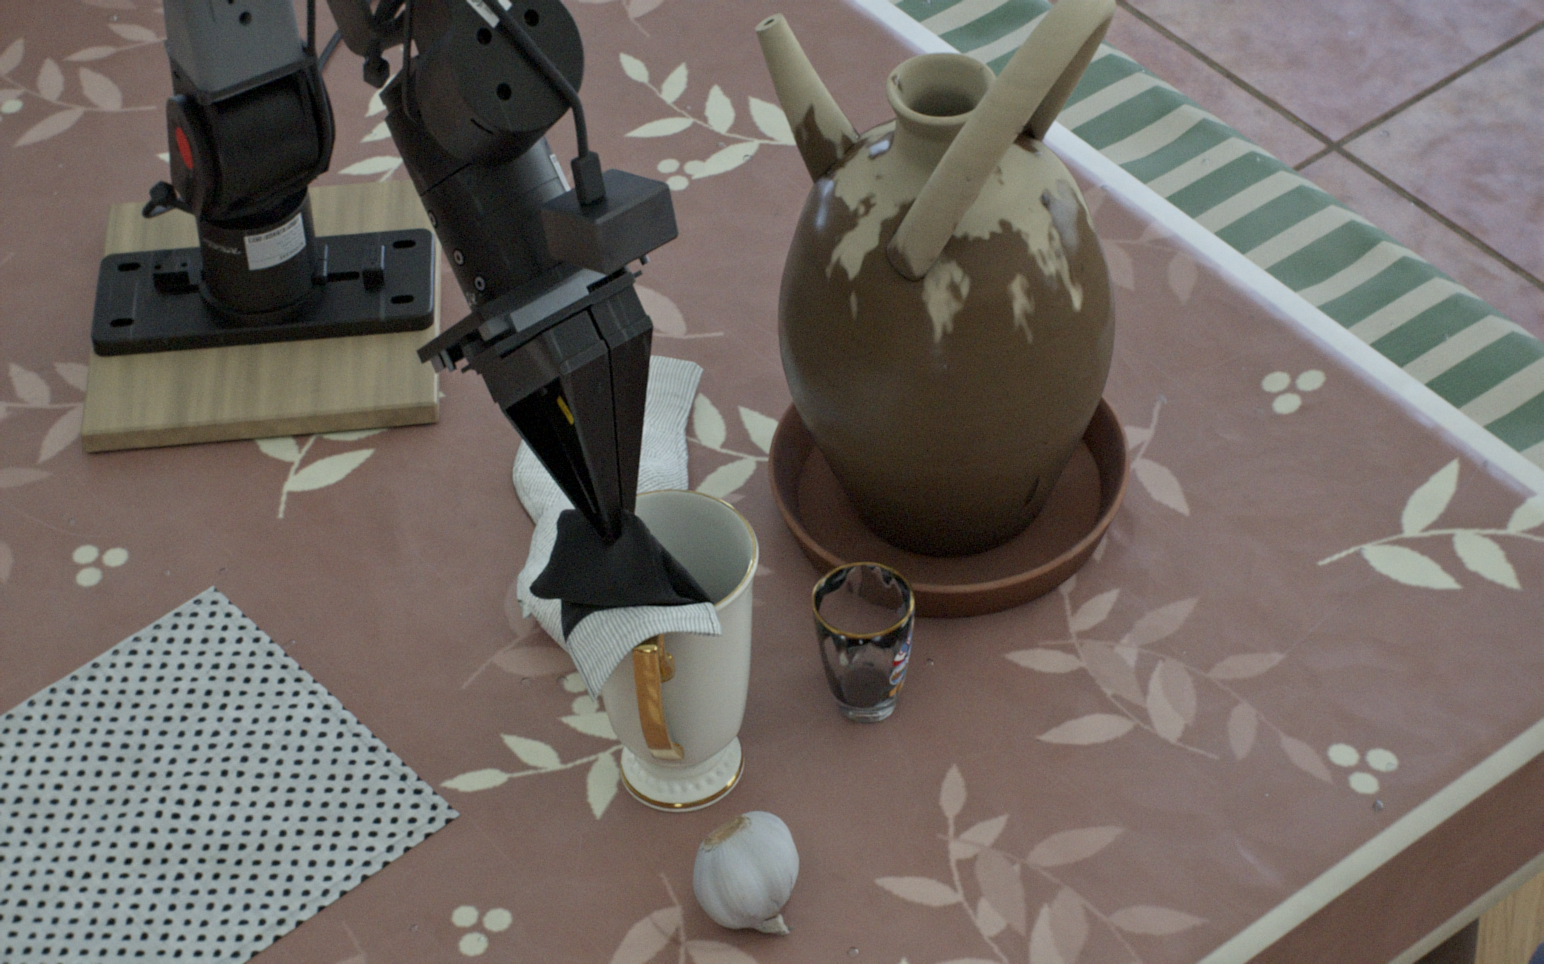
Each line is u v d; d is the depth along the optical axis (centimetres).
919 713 176.3
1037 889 167.2
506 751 175.9
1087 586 182.3
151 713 178.9
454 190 158.2
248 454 193.2
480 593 184.3
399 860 170.9
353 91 217.4
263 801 174.1
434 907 168.6
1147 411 191.8
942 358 172.4
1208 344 195.1
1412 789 169.9
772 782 173.4
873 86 214.2
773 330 198.6
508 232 157.9
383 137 213.8
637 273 162.7
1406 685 175.5
